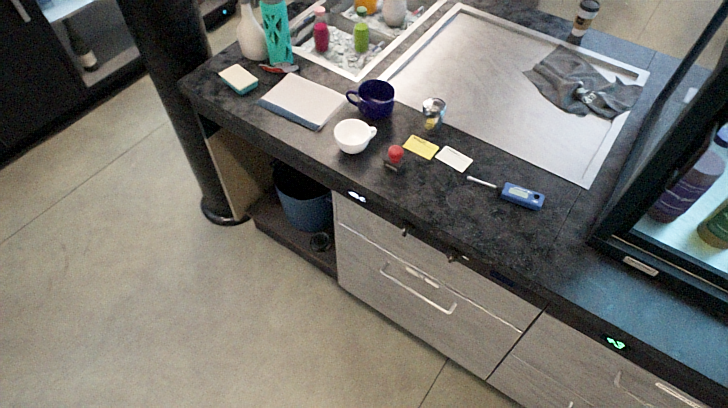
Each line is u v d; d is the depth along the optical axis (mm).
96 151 2452
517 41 1575
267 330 1891
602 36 1577
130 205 2250
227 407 1718
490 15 1638
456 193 1176
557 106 1384
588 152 1280
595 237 1056
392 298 1618
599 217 1098
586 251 1081
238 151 1806
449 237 1114
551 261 1064
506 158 1248
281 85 1403
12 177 2343
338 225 1475
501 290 1182
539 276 1041
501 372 1506
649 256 1026
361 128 1256
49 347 1842
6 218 2198
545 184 1197
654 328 973
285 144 1277
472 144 1277
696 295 998
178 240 2137
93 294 1976
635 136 1301
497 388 1614
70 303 1951
